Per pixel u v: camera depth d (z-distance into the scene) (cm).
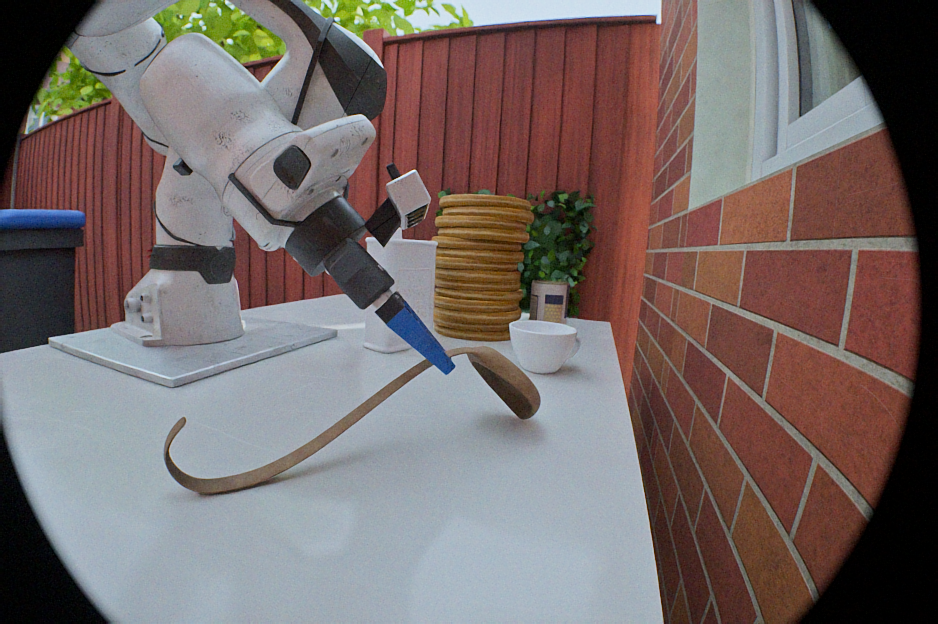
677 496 60.6
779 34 57.5
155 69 26.5
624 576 20.4
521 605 18.5
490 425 38.9
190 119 26.9
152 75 26.6
